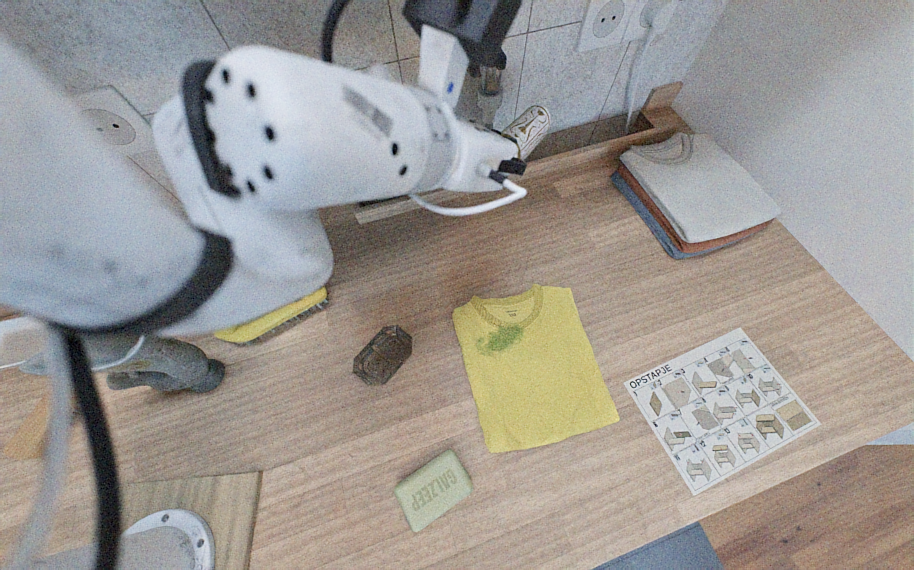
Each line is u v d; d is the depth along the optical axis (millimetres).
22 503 412
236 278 146
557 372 446
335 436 440
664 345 487
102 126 413
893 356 475
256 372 478
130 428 448
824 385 459
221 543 380
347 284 539
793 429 434
